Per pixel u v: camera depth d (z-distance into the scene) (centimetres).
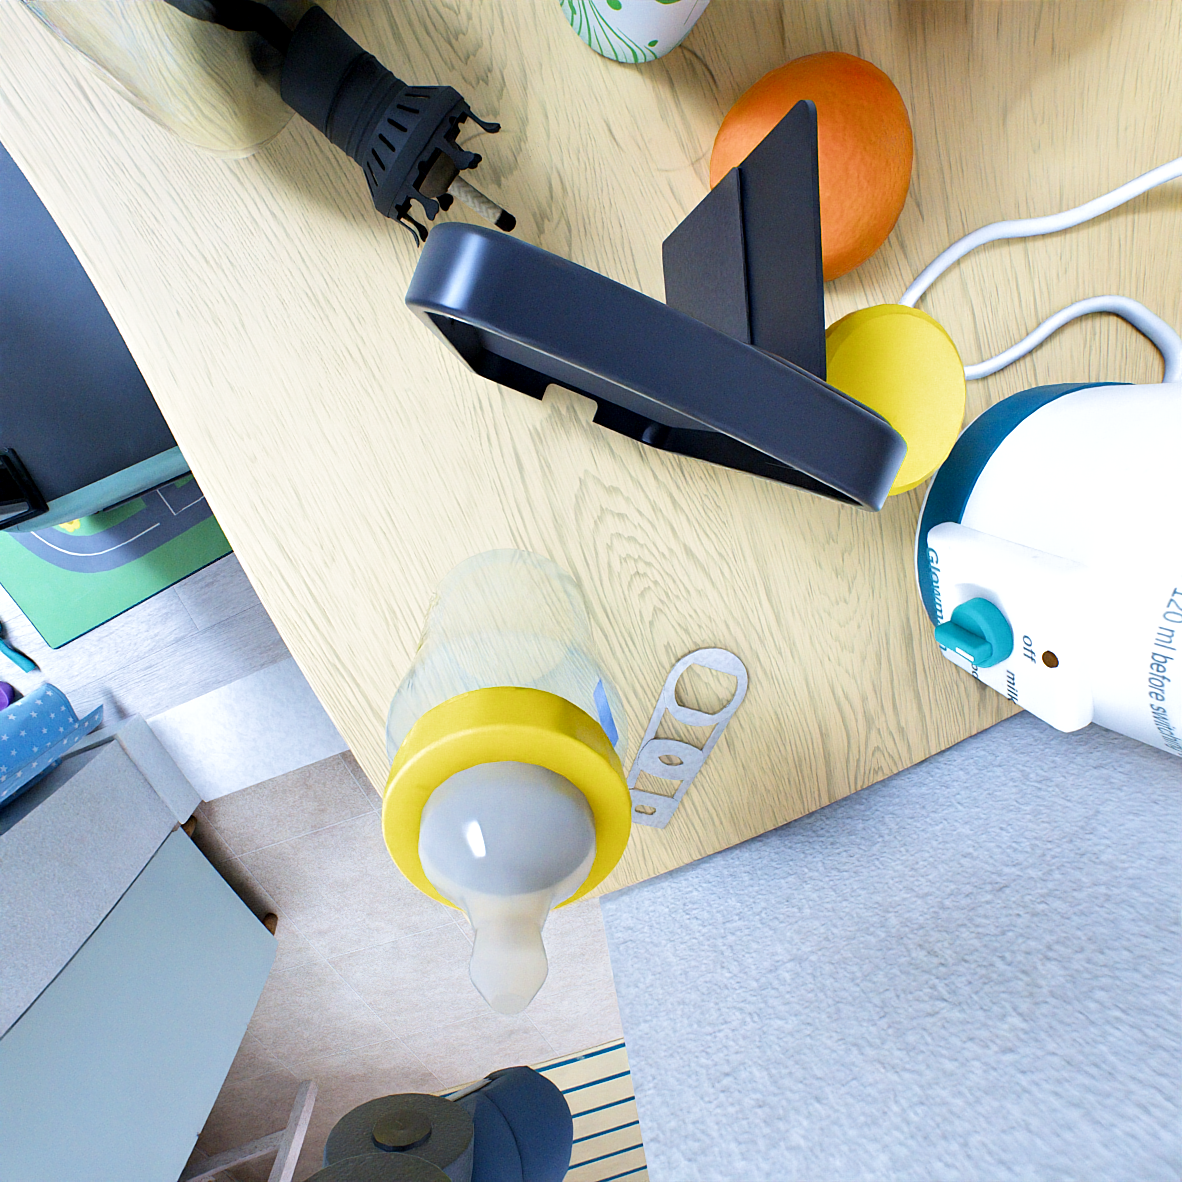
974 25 17.7
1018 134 18.9
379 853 133.7
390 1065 163.6
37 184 16.9
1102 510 15.2
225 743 120.4
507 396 20.6
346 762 124.6
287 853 131.9
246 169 17.2
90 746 108.5
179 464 77.0
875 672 25.9
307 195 17.7
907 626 25.3
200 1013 102.9
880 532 23.6
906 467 15.6
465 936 145.4
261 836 129.7
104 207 17.2
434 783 11.5
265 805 126.8
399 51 16.6
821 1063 20.2
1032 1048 18.2
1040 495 17.3
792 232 10.6
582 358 6.7
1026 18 17.8
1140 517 14.3
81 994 85.0
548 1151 7.0
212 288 18.4
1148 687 14.4
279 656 115.2
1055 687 16.6
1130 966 19.2
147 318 18.4
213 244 17.9
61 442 73.4
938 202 19.4
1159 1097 16.6
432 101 13.7
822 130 15.6
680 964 26.8
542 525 22.3
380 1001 152.5
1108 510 15.0
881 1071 19.2
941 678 26.5
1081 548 15.6
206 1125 167.2
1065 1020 18.5
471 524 22.0
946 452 15.5
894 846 27.8
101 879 93.2
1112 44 18.4
